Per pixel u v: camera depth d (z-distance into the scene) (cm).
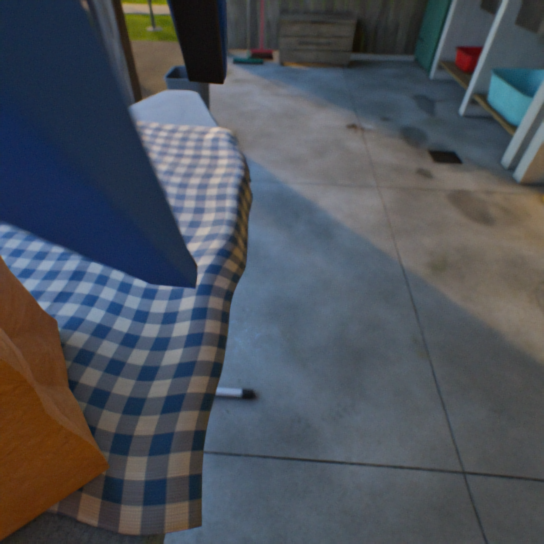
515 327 144.3
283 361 132.0
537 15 226.3
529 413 118.8
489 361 132.8
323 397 122.0
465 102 300.2
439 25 359.1
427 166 241.0
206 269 39.6
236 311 148.7
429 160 247.3
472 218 198.4
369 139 270.4
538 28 225.0
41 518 23.5
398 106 321.3
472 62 326.2
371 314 148.4
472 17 338.1
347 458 108.0
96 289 38.0
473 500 100.9
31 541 22.6
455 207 206.0
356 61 427.2
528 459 108.7
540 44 267.9
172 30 541.0
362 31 417.7
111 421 27.9
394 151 256.5
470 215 200.4
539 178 223.0
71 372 30.9
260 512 97.8
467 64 328.8
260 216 197.1
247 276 163.6
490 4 280.7
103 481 24.9
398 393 123.3
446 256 175.1
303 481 103.3
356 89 353.5
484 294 157.2
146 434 27.2
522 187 222.7
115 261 5.1
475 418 117.3
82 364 31.5
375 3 399.3
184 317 35.1
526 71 272.4
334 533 94.6
